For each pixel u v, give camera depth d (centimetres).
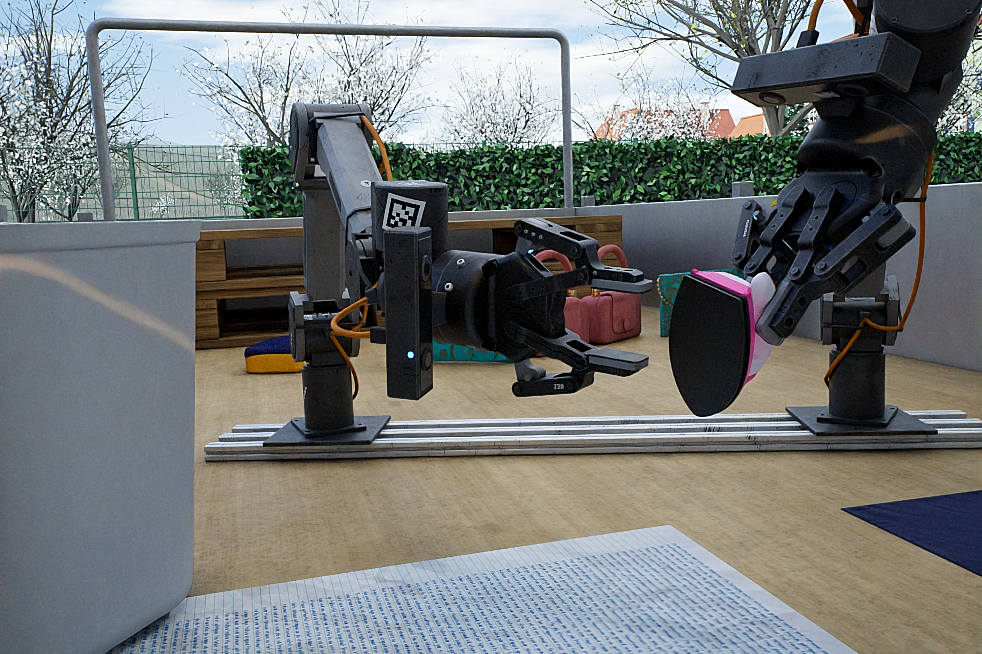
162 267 63.2
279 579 74.2
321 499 95.1
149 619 64.4
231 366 188.0
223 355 204.6
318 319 112.9
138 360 61.4
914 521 81.9
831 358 110.3
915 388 139.6
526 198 1224.5
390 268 62.2
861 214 55.7
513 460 107.1
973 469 97.3
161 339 63.5
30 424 54.6
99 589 59.4
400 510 90.4
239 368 184.9
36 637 57.0
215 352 210.0
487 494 94.4
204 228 294.9
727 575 71.4
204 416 139.3
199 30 288.6
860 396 107.9
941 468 98.0
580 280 61.5
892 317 104.8
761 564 73.5
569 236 63.5
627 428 112.8
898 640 60.3
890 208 53.3
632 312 204.5
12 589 56.0
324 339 112.1
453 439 110.3
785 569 72.3
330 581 73.3
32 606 56.5
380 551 79.5
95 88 281.4
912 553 74.8
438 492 95.8
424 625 64.7
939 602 65.7
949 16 51.8
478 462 106.9
